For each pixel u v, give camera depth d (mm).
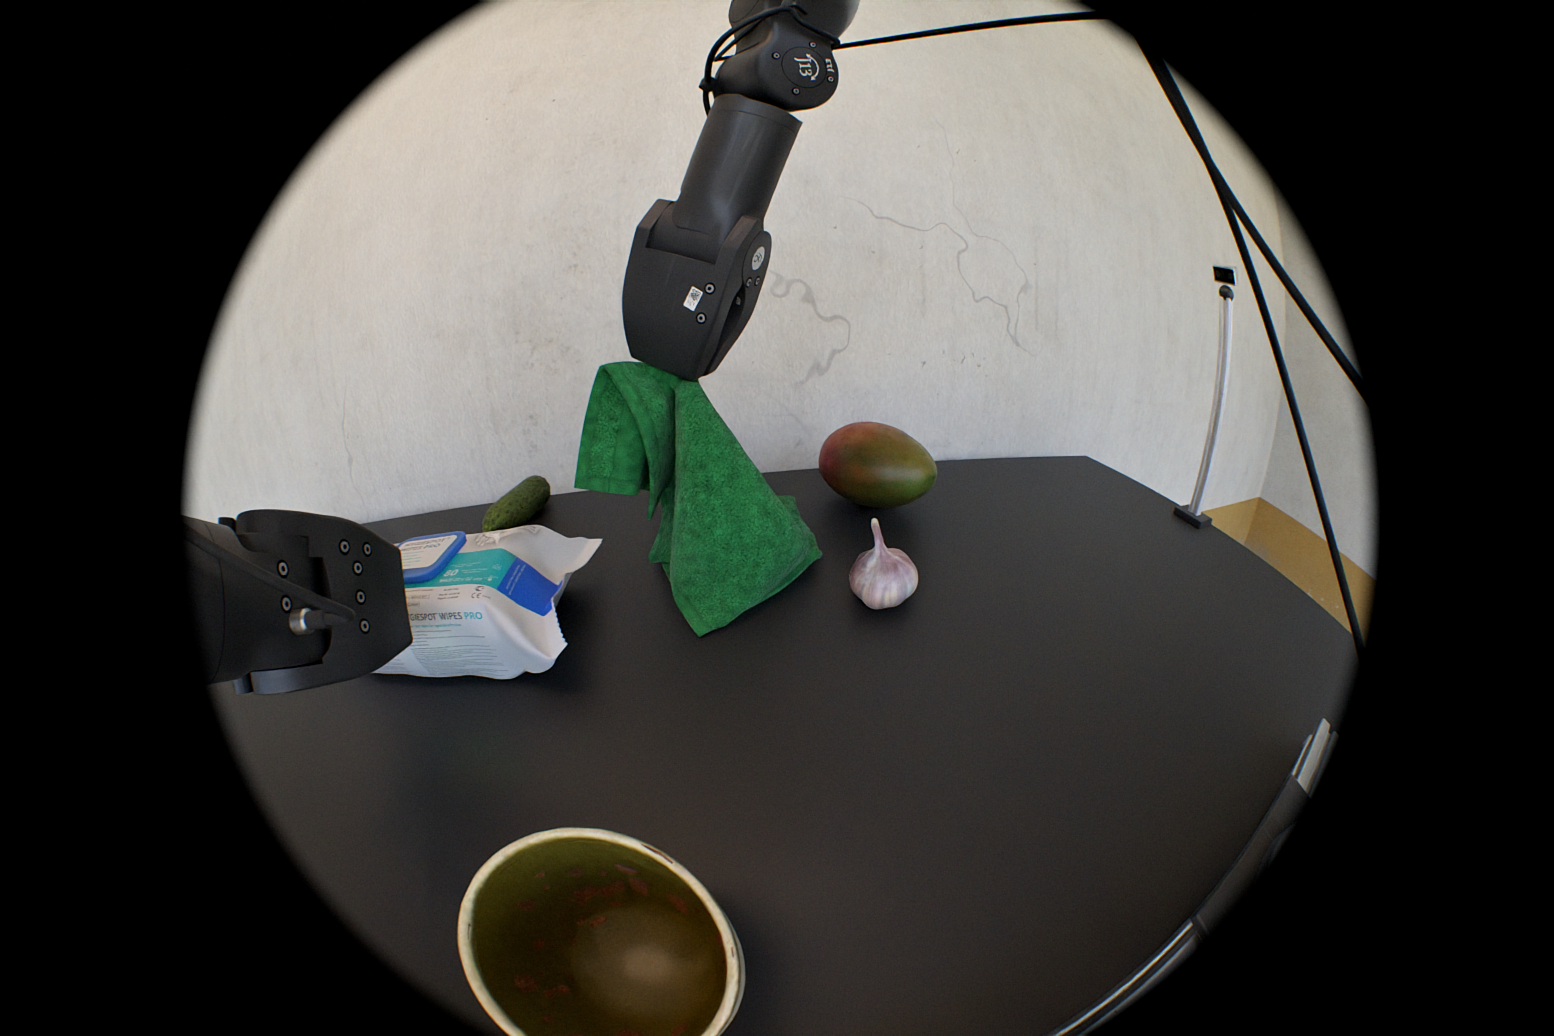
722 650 279
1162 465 835
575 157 396
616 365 289
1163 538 383
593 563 386
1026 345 639
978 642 271
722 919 73
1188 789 116
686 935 99
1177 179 444
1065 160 461
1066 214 521
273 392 364
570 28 243
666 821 162
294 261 263
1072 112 395
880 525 446
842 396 638
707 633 296
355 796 113
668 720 222
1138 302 616
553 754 190
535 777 174
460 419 539
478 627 210
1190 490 915
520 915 74
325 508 521
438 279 427
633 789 177
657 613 317
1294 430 805
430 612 202
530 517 474
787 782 185
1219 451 879
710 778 187
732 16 121
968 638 276
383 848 94
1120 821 122
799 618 310
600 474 311
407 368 475
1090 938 70
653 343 270
